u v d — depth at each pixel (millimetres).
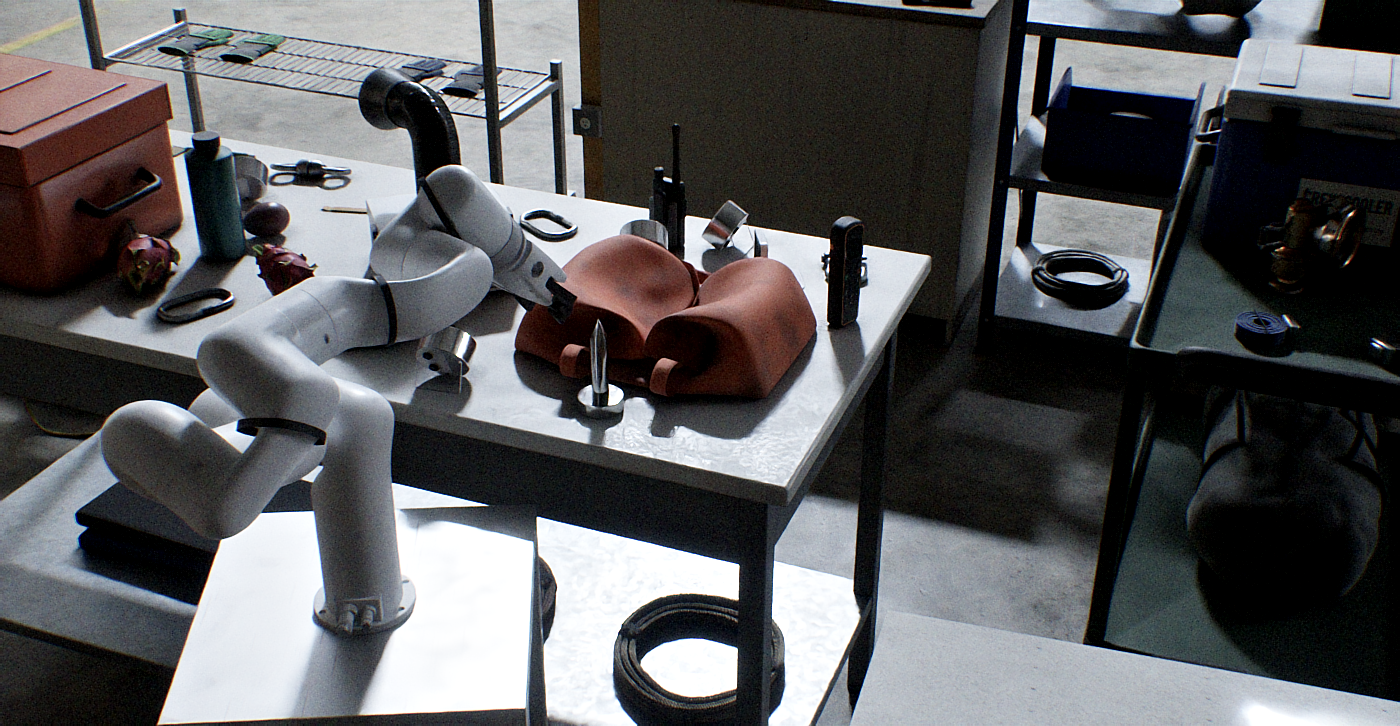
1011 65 3858
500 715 1822
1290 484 2904
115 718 3003
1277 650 2866
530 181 5264
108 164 2552
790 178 4221
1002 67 4226
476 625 1950
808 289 2548
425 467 2335
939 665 1493
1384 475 3366
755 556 2169
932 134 4015
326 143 5548
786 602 2928
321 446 1763
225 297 2513
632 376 2268
